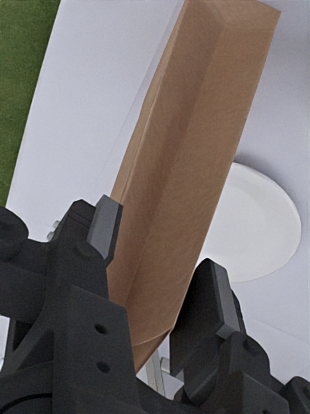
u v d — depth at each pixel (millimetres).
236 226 439
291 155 384
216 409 97
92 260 111
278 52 330
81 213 139
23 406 67
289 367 582
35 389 71
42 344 90
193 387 122
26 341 95
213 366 120
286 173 396
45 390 72
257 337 555
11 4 1186
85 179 457
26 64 1290
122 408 67
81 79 385
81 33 358
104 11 342
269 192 394
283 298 499
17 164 468
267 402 94
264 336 551
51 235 138
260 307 518
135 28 345
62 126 422
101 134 417
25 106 1396
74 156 441
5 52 1280
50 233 138
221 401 98
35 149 447
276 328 536
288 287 486
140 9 334
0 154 1550
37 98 409
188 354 130
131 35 350
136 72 369
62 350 76
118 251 154
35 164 460
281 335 542
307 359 562
